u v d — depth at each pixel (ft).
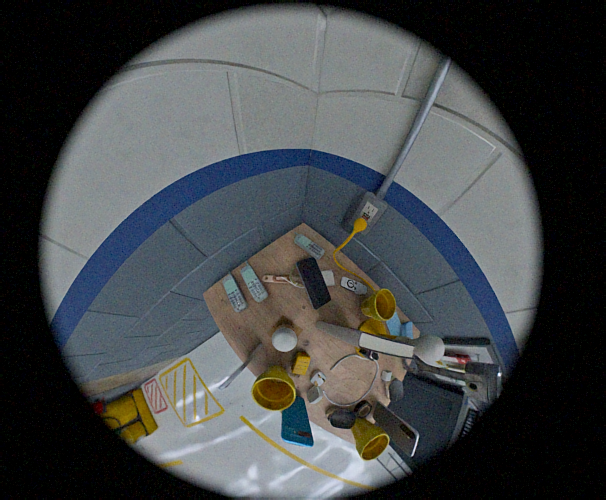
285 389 0.451
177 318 0.903
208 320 1.676
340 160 0.682
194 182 0.415
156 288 0.512
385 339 0.283
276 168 0.768
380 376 0.484
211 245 0.842
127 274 0.249
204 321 1.570
